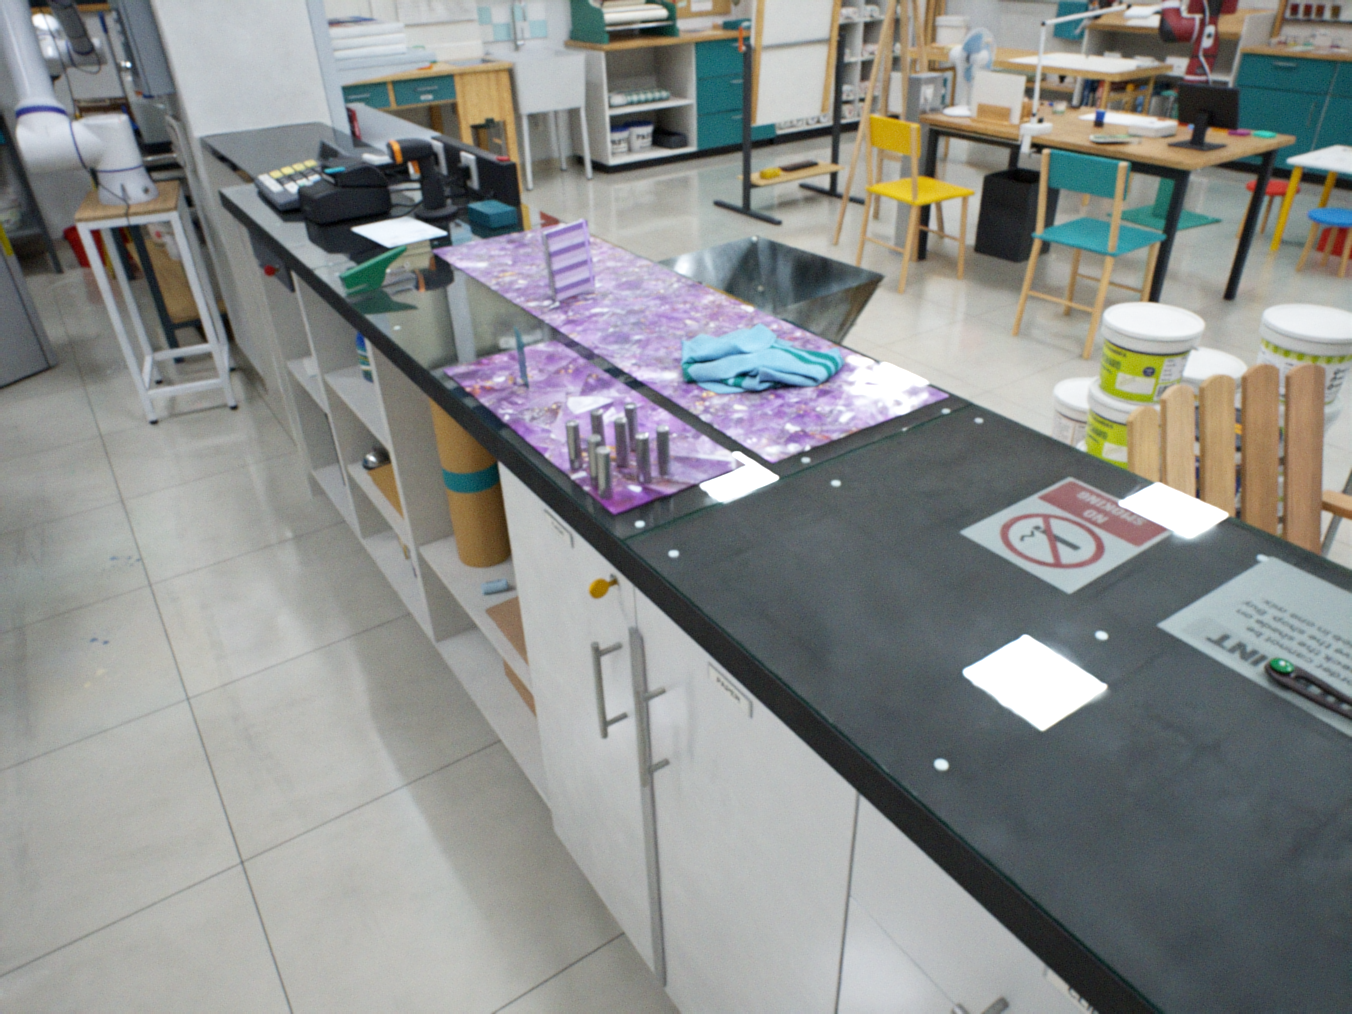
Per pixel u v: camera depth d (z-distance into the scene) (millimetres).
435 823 2035
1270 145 4093
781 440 1293
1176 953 657
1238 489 2316
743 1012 1321
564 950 1775
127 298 3868
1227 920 677
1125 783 786
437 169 2704
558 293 1791
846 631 962
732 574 1052
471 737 2249
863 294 2498
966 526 1121
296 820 2053
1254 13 6596
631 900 1601
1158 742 823
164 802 2106
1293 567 1032
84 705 2380
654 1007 1677
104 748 2251
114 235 5180
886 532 1114
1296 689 853
